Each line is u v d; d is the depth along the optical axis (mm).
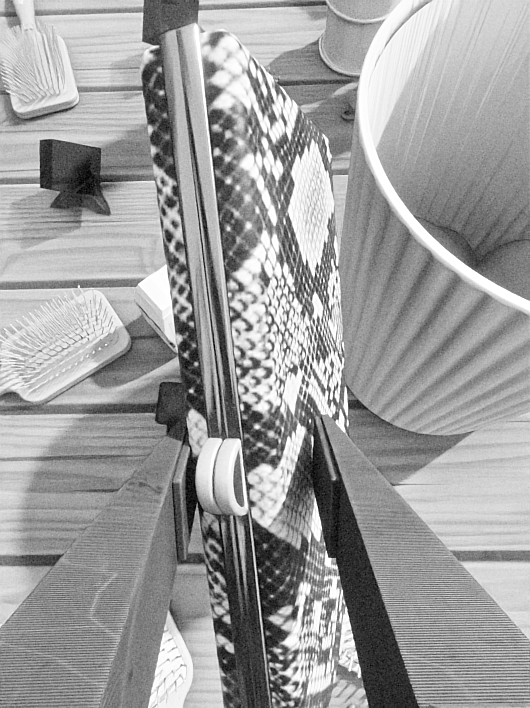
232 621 122
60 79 616
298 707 124
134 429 484
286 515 116
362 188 234
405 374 324
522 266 357
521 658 61
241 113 98
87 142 605
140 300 453
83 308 508
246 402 109
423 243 200
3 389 486
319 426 127
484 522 446
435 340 257
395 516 89
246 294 104
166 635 409
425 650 62
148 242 555
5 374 490
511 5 283
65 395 497
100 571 75
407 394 354
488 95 338
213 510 108
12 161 599
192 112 98
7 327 525
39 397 483
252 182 101
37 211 573
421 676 58
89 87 639
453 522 446
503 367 243
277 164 115
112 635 64
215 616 126
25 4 659
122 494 96
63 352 487
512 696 56
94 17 678
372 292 279
